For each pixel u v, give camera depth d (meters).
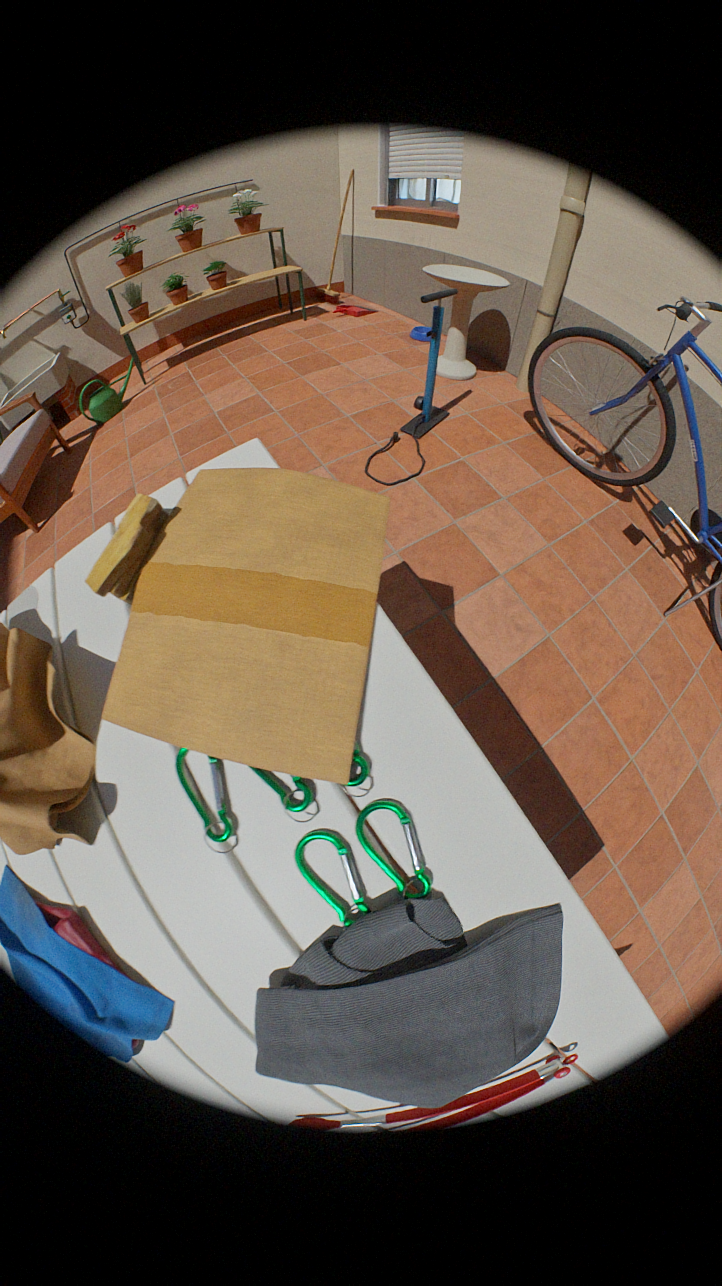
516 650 1.039
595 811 0.848
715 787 0.829
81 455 1.468
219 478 0.340
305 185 1.141
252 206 1.092
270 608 0.272
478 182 0.726
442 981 0.163
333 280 2.131
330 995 0.148
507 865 0.215
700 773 0.858
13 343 0.967
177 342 1.954
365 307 2.075
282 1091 0.112
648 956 0.608
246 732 0.237
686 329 0.663
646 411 1.102
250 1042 0.143
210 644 0.261
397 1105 0.106
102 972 0.140
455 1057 0.124
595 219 0.554
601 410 0.973
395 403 1.489
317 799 0.236
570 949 0.180
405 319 1.961
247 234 1.260
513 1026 0.142
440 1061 0.122
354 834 0.226
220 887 0.206
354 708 0.248
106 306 1.308
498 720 0.963
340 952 0.171
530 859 0.215
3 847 0.189
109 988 0.133
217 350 1.833
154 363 1.861
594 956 0.173
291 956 0.186
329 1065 0.112
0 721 0.172
